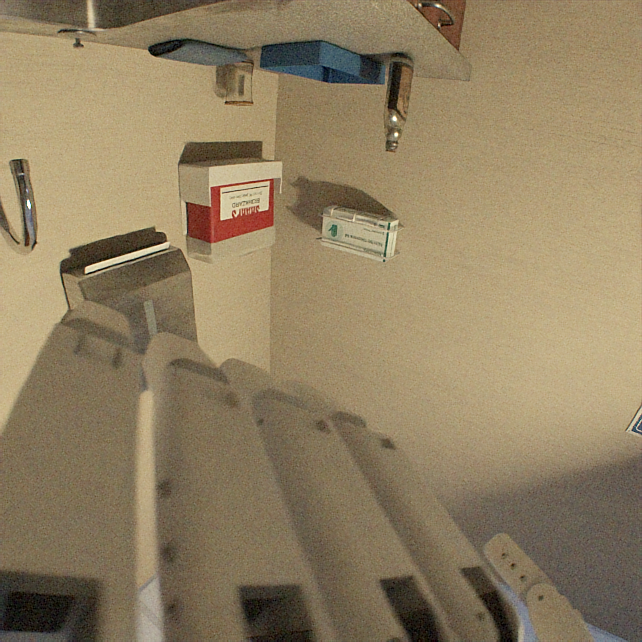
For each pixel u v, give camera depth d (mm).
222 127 993
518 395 1098
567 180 813
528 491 1204
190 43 626
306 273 1351
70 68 604
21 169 411
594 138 745
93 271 744
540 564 1295
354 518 51
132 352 56
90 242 781
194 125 911
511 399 1116
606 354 912
